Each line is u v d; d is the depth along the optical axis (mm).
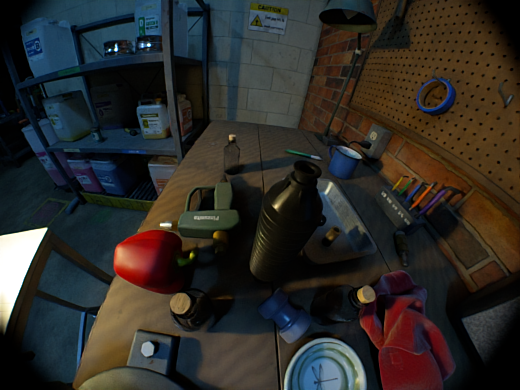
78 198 1108
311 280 204
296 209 91
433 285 188
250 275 203
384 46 397
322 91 972
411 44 293
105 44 474
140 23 577
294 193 92
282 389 99
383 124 480
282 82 1210
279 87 1238
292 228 95
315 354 122
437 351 83
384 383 85
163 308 149
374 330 129
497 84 120
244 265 214
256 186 362
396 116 398
